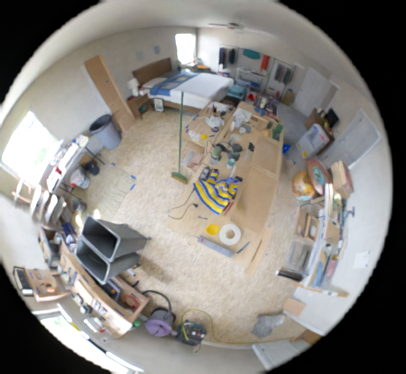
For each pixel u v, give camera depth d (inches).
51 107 34.45
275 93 124.89
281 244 57.91
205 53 119.77
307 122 93.31
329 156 67.82
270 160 41.71
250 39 67.62
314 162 51.61
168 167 83.65
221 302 47.20
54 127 45.21
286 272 49.28
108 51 42.07
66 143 61.70
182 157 86.38
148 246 63.42
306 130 99.41
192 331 30.96
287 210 66.23
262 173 41.03
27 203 35.36
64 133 56.10
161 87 88.94
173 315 42.28
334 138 54.04
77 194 79.26
